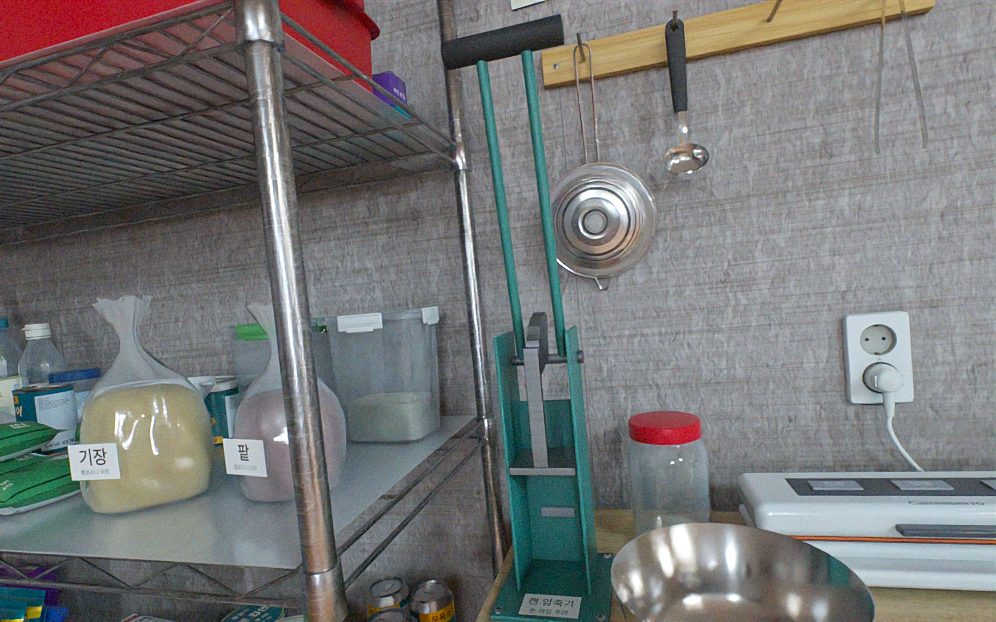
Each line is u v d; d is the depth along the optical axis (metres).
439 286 0.826
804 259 0.685
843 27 0.649
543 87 0.761
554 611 0.516
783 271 0.693
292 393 0.359
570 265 0.737
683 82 0.659
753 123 0.690
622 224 0.678
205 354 0.958
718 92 0.699
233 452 0.497
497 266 0.798
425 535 0.862
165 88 0.485
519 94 0.771
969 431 0.649
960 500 0.523
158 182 0.805
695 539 0.478
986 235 0.631
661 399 0.746
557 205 0.702
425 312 0.673
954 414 0.652
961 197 0.635
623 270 0.738
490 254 0.800
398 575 0.881
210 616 0.998
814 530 0.542
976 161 0.629
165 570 0.415
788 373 0.700
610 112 0.738
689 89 0.708
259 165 0.355
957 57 0.627
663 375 0.743
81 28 0.460
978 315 0.639
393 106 0.715
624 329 0.753
